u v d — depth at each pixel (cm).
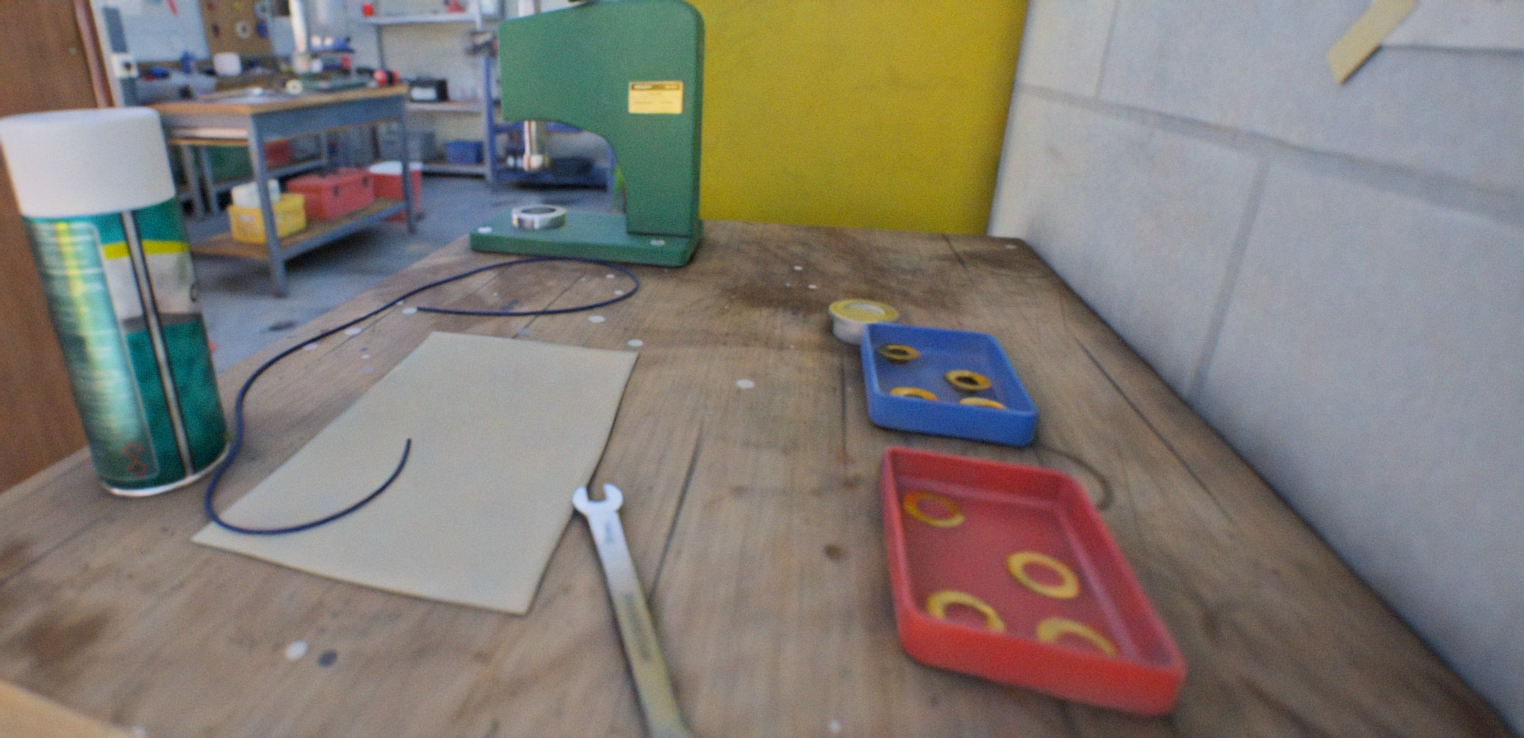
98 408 32.1
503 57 69.0
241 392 43.4
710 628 25.5
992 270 63.0
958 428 36.5
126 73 281.3
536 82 68.7
